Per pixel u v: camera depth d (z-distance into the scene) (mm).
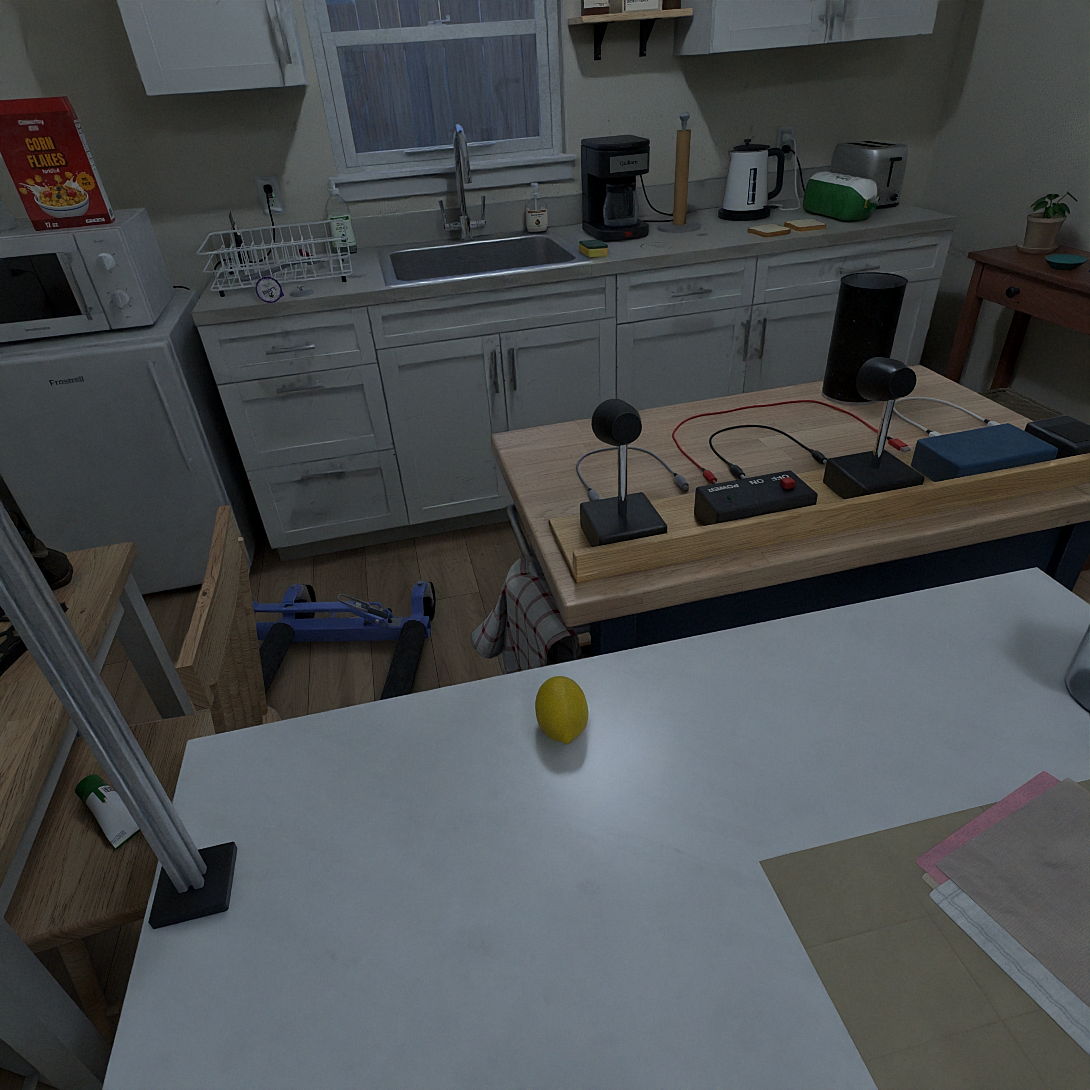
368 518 2460
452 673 2048
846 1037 503
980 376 2834
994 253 2376
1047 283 2182
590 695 779
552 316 2230
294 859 640
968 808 642
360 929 585
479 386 2305
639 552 884
